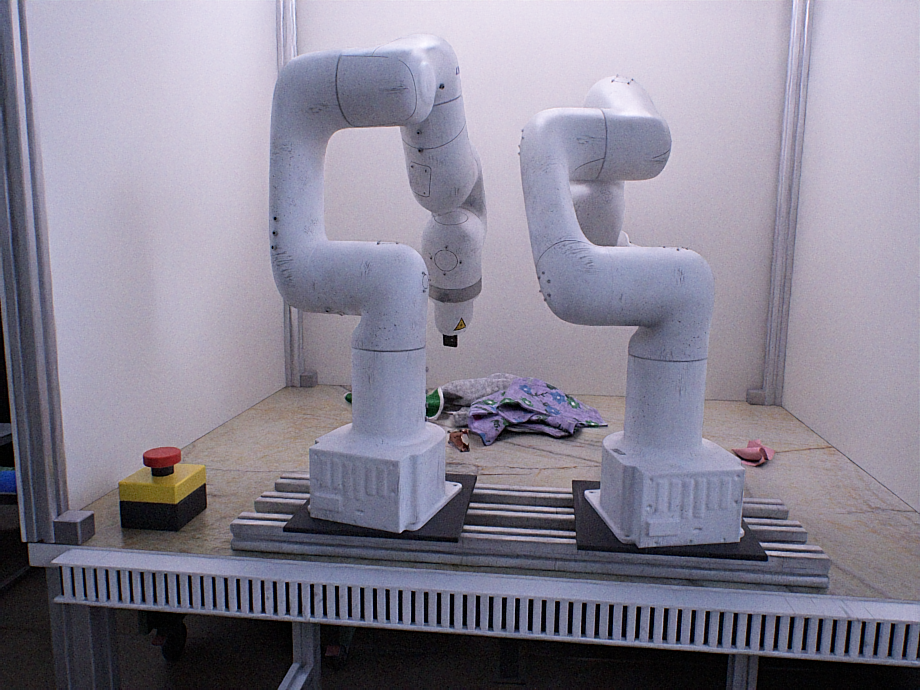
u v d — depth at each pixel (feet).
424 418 2.491
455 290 2.978
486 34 4.416
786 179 4.268
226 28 3.774
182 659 6.218
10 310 2.296
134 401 3.037
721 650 2.111
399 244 2.389
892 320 3.062
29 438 2.370
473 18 4.410
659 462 2.254
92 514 2.467
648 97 2.721
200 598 2.279
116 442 2.917
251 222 4.171
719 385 4.594
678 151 4.402
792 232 4.311
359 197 4.654
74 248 2.621
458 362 4.752
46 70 2.445
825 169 3.868
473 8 4.401
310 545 2.355
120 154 2.883
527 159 2.492
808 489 3.039
